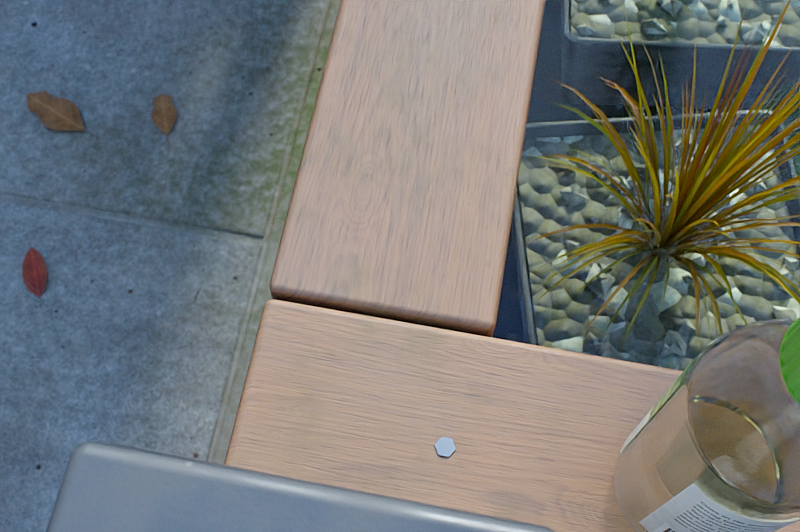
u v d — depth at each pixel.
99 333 1.069
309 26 1.226
